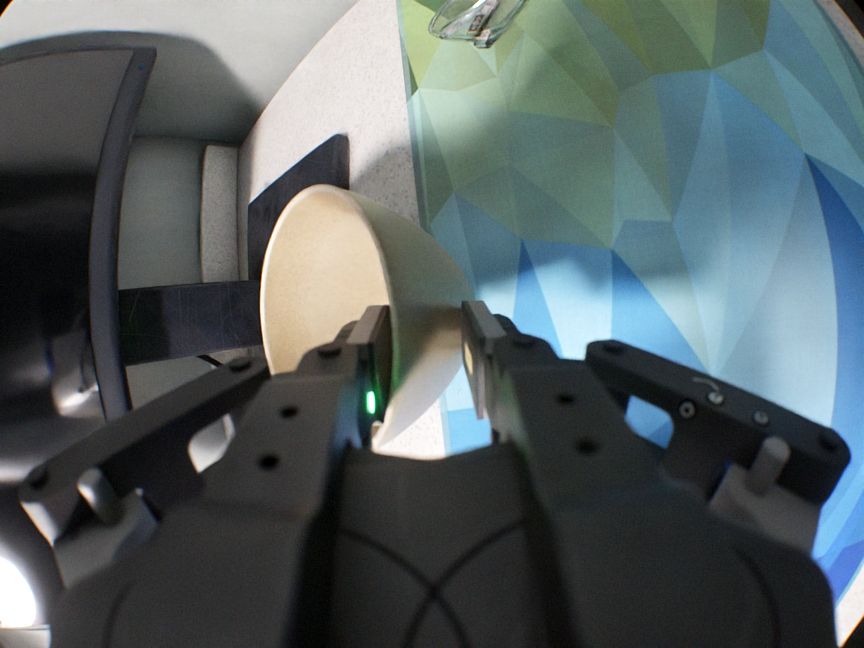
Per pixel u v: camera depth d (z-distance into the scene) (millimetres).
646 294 102
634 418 109
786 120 50
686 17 62
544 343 66
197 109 284
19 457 78
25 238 88
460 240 152
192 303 224
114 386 152
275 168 284
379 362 80
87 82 94
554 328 128
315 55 230
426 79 152
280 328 152
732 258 79
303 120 245
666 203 92
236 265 366
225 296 247
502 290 141
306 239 139
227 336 249
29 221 88
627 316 108
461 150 145
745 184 71
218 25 176
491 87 129
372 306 103
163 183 309
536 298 131
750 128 63
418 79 155
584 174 110
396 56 167
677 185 88
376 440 92
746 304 78
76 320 129
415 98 158
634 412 109
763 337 74
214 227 345
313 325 162
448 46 139
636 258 103
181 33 161
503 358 60
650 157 92
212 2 144
